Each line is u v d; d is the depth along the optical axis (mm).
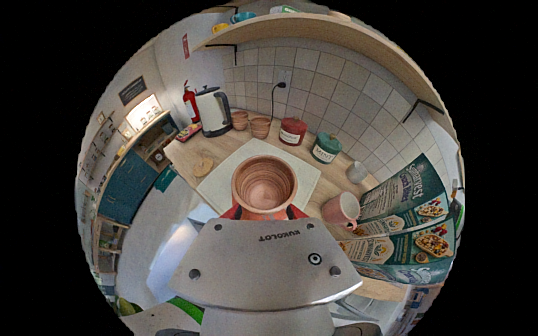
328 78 198
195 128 393
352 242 179
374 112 189
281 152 374
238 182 138
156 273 128
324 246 51
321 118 372
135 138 494
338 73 158
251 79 341
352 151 393
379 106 155
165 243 855
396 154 220
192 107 614
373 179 381
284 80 289
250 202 187
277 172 163
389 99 102
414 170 87
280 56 186
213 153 354
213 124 348
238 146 376
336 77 177
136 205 846
